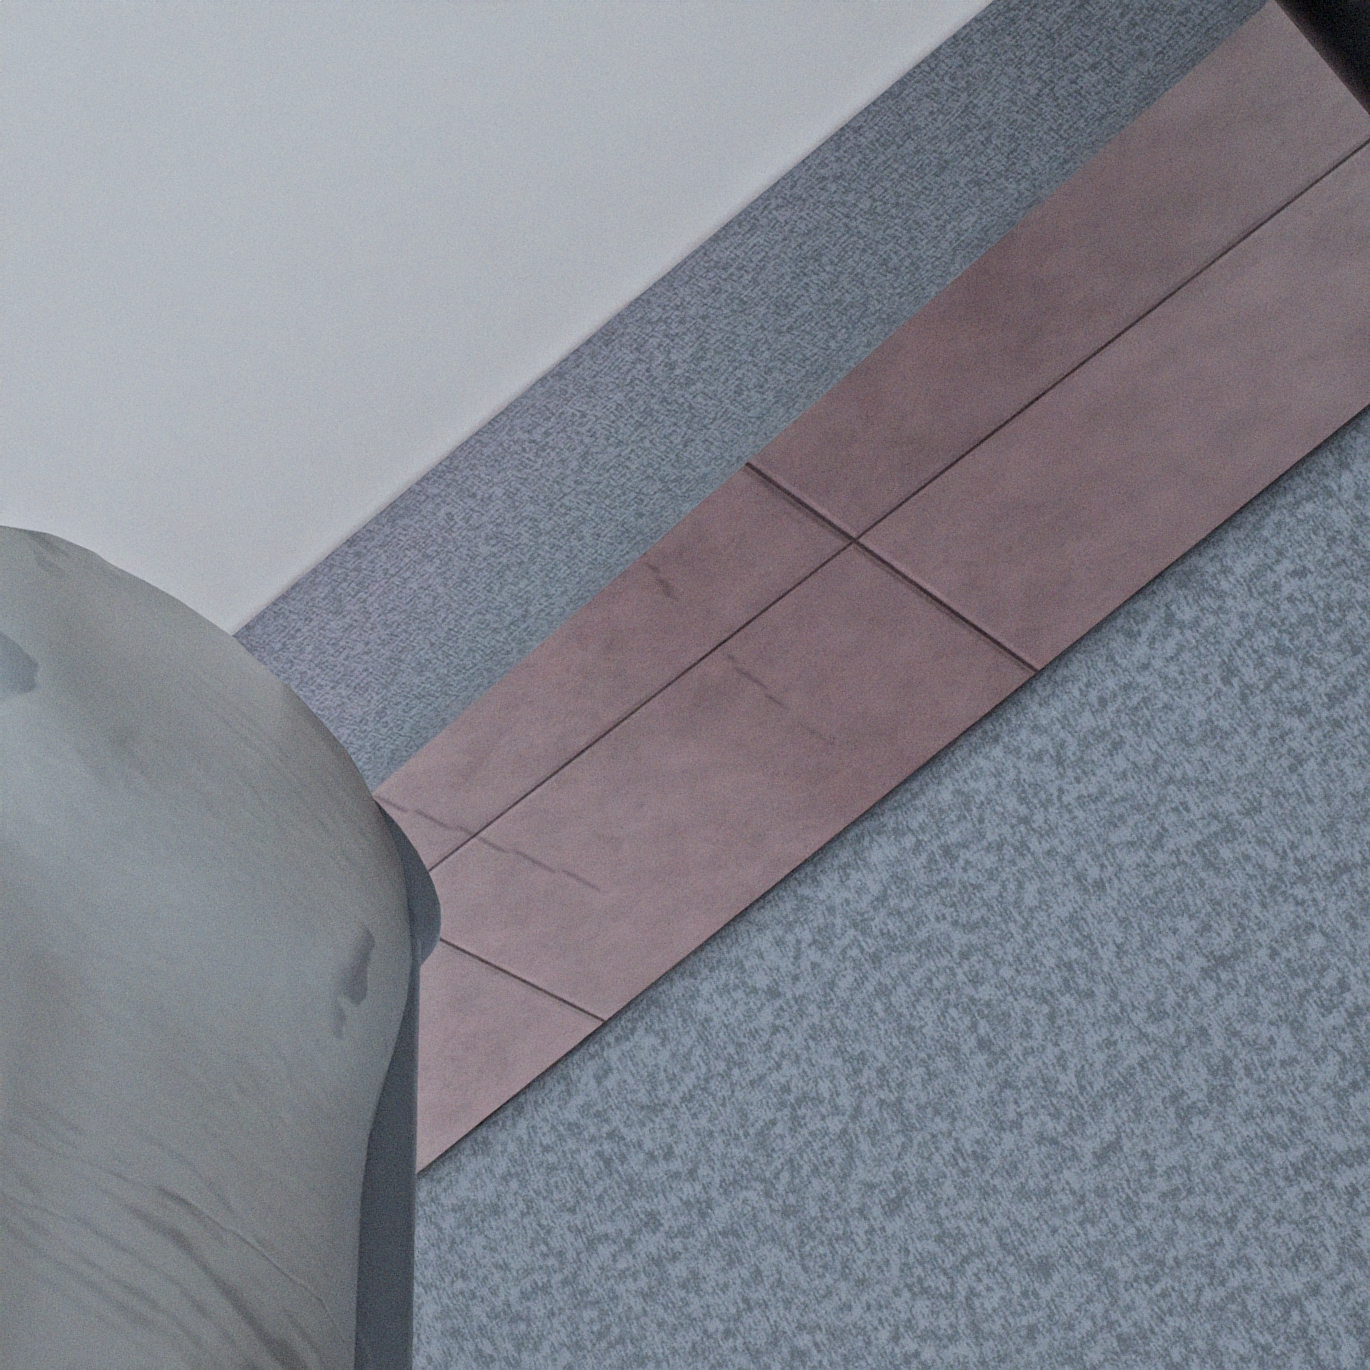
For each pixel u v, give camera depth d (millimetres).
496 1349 843
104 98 377
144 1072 51
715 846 1769
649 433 822
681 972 835
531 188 404
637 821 1736
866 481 1591
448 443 432
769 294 799
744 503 1580
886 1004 793
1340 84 1483
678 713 1680
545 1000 1830
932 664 1706
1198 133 1482
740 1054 816
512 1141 854
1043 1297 751
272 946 56
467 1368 848
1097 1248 745
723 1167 812
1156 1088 744
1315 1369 708
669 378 810
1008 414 1583
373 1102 57
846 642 1675
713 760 1715
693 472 837
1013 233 1497
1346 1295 707
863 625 1668
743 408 825
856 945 802
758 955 819
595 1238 831
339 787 61
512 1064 1866
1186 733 758
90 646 58
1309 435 1653
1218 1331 723
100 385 409
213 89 380
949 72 762
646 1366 814
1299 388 1625
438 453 433
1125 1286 739
